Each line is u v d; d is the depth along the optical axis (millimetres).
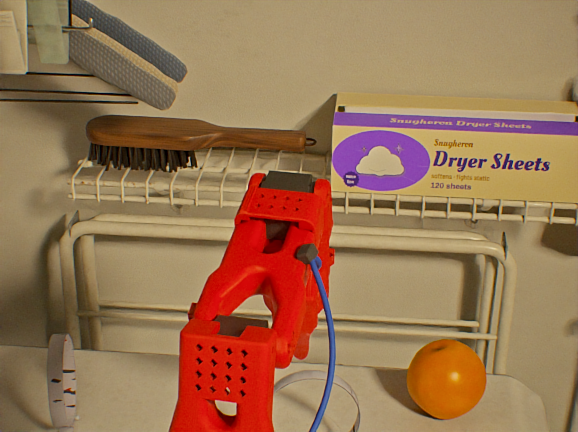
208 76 1096
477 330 1167
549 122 1011
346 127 997
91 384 969
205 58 1087
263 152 1122
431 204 1141
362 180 1020
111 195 1058
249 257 626
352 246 1098
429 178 1013
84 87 1113
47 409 935
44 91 970
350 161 1012
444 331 1141
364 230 1112
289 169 1136
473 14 1042
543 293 1179
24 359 1004
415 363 917
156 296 1225
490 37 1051
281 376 985
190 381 555
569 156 991
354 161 1012
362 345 1232
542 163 996
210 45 1080
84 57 905
